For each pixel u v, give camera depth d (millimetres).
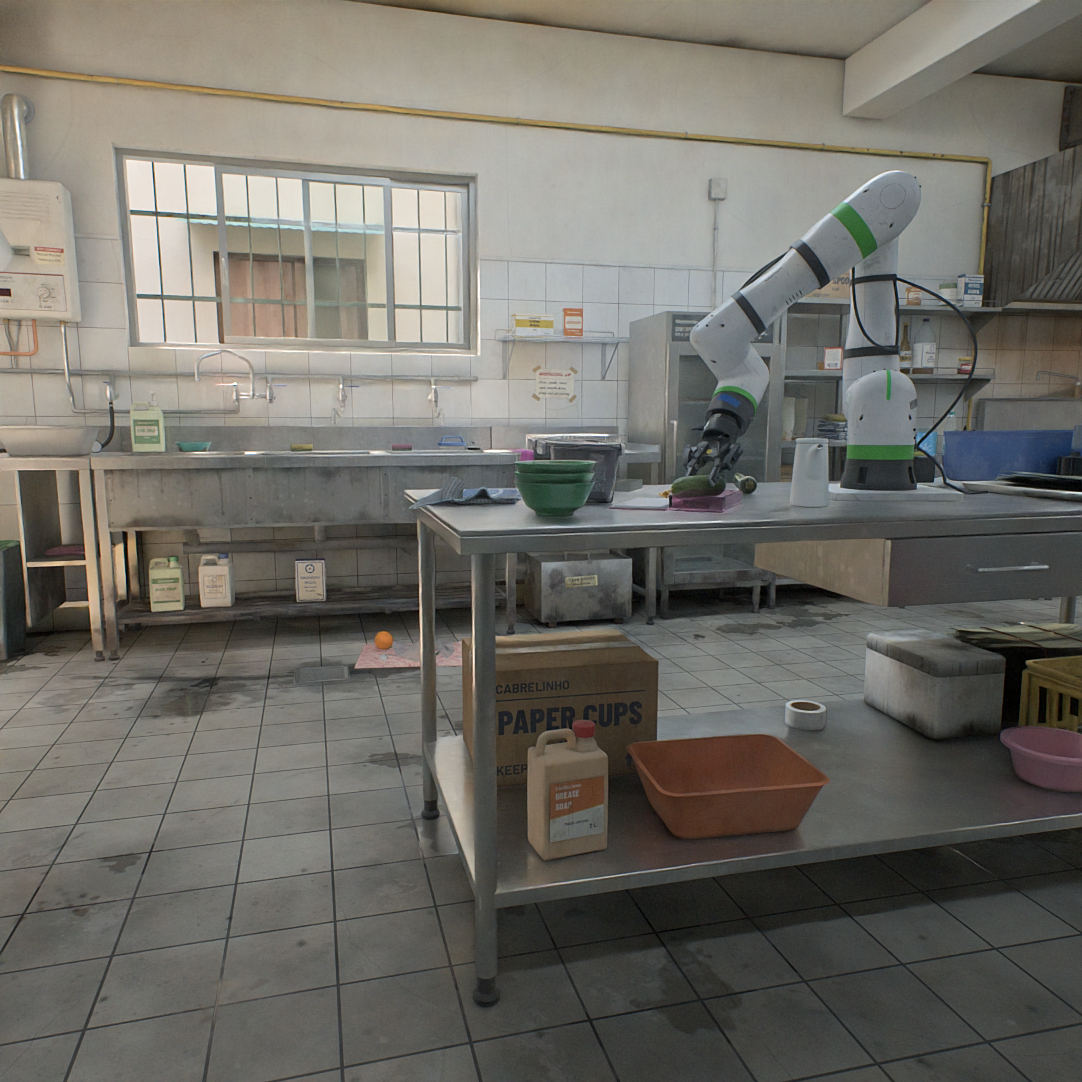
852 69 4644
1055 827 1745
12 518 3983
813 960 1600
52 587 3818
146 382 4045
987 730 2176
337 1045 1385
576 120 4382
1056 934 1691
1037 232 4722
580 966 1578
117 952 1630
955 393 5180
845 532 1493
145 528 3535
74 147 3843
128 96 3869
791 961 1596
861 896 1813
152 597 3696
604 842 1584
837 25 4300
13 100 3662
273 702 3049
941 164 4941
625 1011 1461
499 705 1839
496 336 4431
